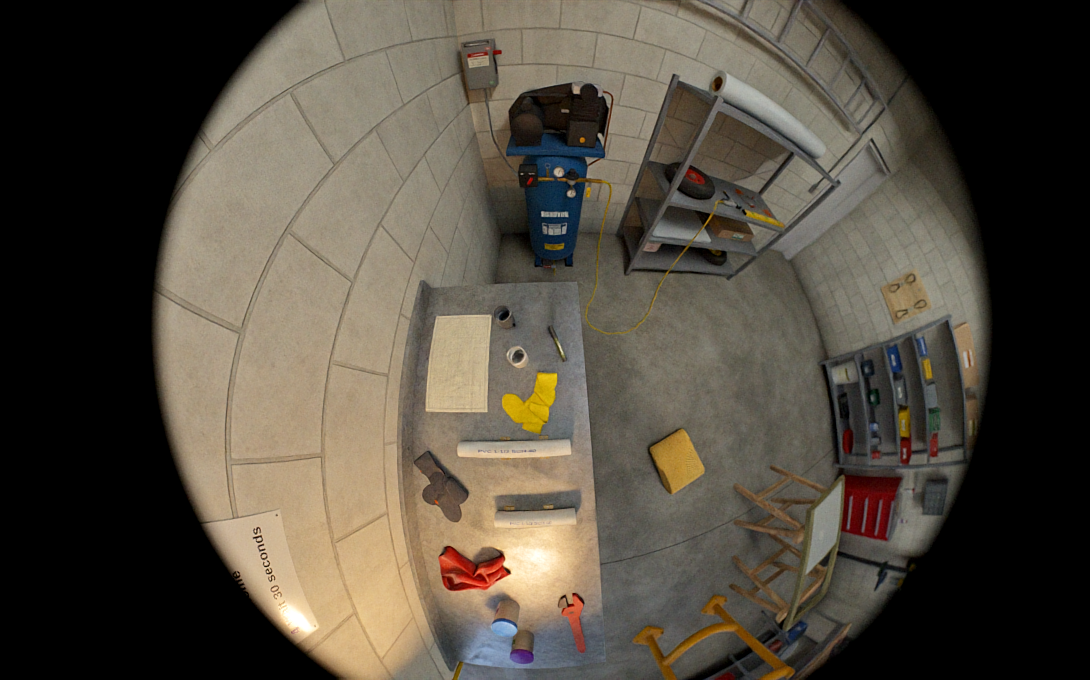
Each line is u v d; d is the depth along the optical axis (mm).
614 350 1634
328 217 260
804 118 662
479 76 637
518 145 864
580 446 577
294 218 179
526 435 574
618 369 1581
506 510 484
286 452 145
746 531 1108
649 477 1300
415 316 610
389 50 204
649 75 734
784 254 2468
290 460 148
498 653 231
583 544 462
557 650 265
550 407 611
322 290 272
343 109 191
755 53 426
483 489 500
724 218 1558
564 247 1540
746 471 1329
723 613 651
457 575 350
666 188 1168
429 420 552
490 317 695
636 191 1551
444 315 681
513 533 458
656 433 1425
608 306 1771
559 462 554
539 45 582
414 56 303
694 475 1198
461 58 567
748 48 416
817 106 524
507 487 511
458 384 603
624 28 494
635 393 1524
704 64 602
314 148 170
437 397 580
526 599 365
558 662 232
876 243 1022
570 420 602
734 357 1717
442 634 226
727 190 1316
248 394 101
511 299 728
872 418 1020
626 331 1691
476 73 618
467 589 329
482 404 591
